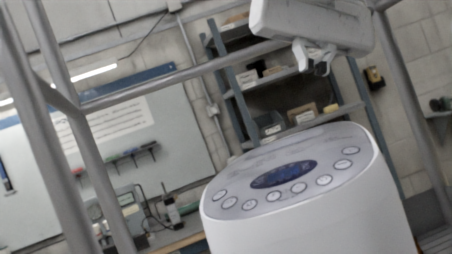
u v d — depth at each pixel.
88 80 3.248
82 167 3.203
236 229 0.595
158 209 3.295
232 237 0.599
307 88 3.489
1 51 0.476
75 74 3.003
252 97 3.422
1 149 3.127
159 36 3.332
